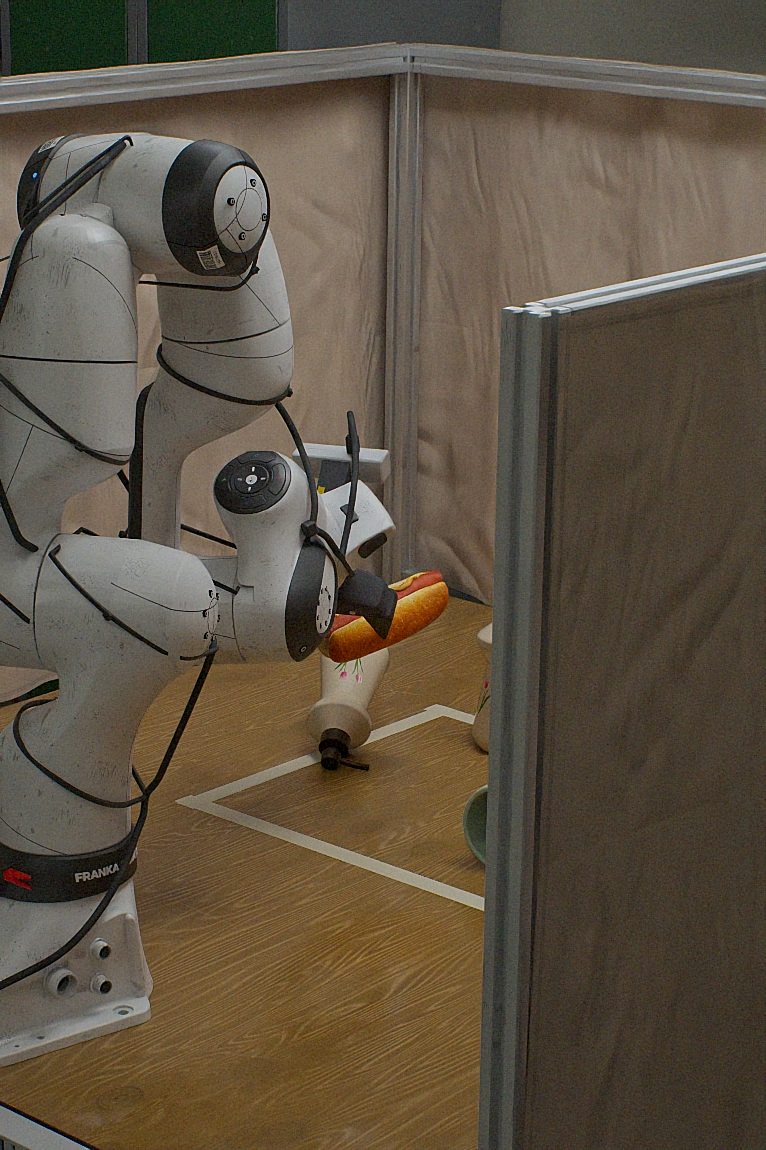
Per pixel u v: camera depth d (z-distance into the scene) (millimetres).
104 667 2027
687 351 1577
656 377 1560
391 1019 2126
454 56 3039
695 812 1675
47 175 2098
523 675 1554
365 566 3269
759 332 1634
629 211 2984
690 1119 1751
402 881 2396
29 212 2079
